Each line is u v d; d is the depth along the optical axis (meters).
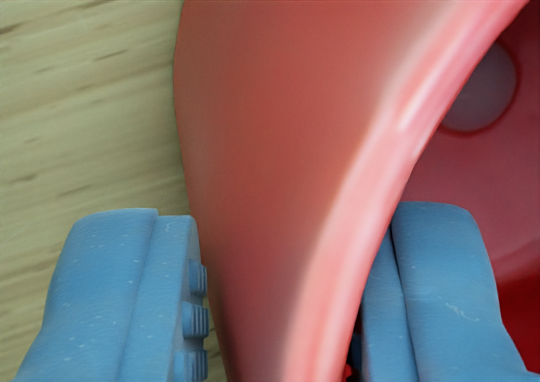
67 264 0.115
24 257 0.195
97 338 0.101
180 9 0.190
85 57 0.188
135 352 0.100
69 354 0.099
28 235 0.194
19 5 0.183
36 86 0.188
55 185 0.193
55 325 0.105
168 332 0.103
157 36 0.191
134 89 0.192
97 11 0.187
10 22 0.184
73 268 0.114
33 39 0.185
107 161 0.194
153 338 0.102
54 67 0.188
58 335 0.103
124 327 0.103
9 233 0.193
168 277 0.112
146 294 0.109
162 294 0.109
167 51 0.192
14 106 0.188
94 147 0.193
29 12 0.184
